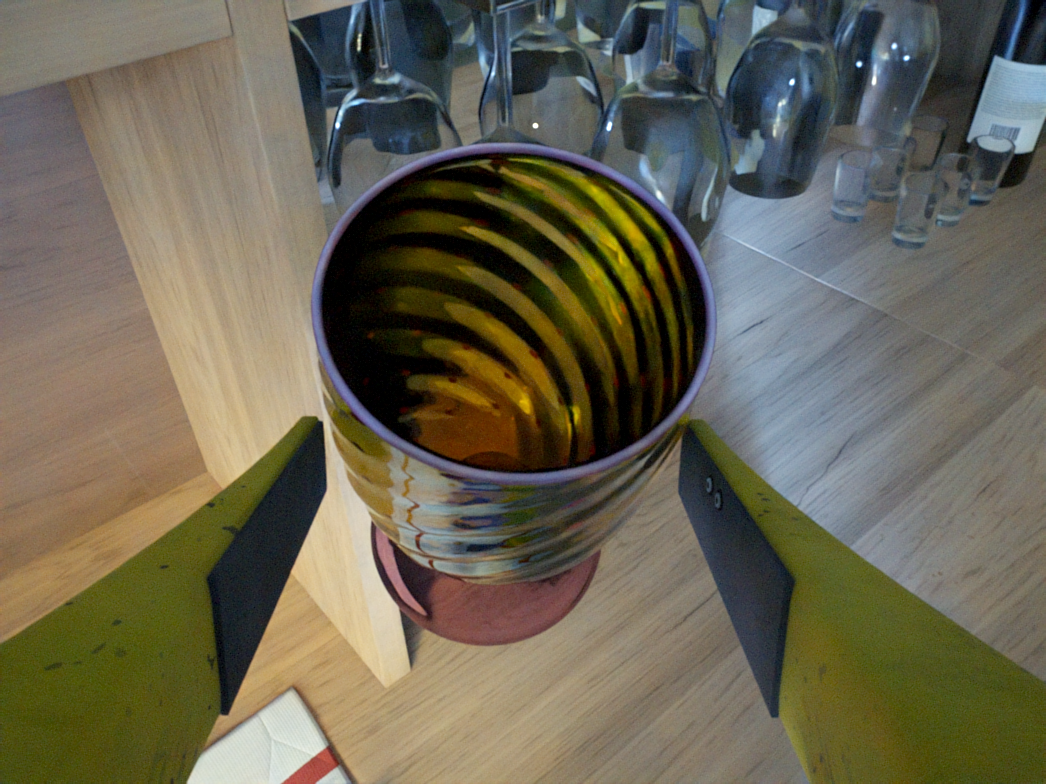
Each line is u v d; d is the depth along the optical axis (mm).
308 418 175
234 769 484
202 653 109
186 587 107
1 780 73
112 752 84
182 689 103
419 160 179
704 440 165
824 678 101
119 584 106
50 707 83
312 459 166
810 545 120
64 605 102
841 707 96
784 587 113
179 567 111
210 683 112
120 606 101
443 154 181
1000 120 905
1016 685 88
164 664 97
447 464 149
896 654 93
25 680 87
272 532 138
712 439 165
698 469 162
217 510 129
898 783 82
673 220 177
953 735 80
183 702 103
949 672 90
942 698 86
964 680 89
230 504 131
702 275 171
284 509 145
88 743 81
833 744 98
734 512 137
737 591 135
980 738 80
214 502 132
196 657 107
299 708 510
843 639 98
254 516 129
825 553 117
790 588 113
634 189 181
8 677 87
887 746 85
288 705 511
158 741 96
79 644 93
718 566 147
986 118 915
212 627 113
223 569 114
